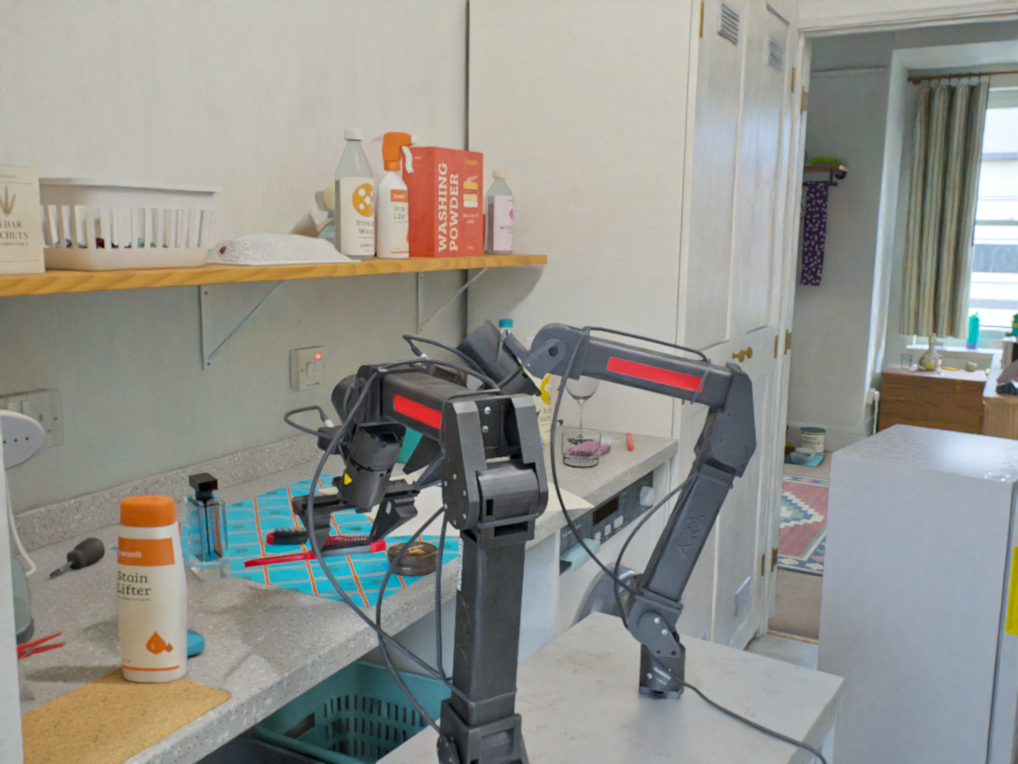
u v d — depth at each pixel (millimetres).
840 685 1312
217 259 1668
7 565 776
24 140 1403
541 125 2347
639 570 2286
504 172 2259
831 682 1317
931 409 6068
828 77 5827
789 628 3392
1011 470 2213
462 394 914
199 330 1732
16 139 1392
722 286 2530
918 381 6082
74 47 1462
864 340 5943
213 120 1718
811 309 6068
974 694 2207
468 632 902
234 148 1768
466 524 855
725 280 2550
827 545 2391
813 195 5658
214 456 1793
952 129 6106
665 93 2191
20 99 1392
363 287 2153
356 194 1754
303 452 1992
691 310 2280
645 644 1252
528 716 1211
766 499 3215
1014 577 2127
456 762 918
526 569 1795
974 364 6180
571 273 2363
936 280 6390
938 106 6118
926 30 5556
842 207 5898
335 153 2025
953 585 2208
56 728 945
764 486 3170
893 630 2310
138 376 1621
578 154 2312
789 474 5502
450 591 1377
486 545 864
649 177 2235
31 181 1182
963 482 2167
